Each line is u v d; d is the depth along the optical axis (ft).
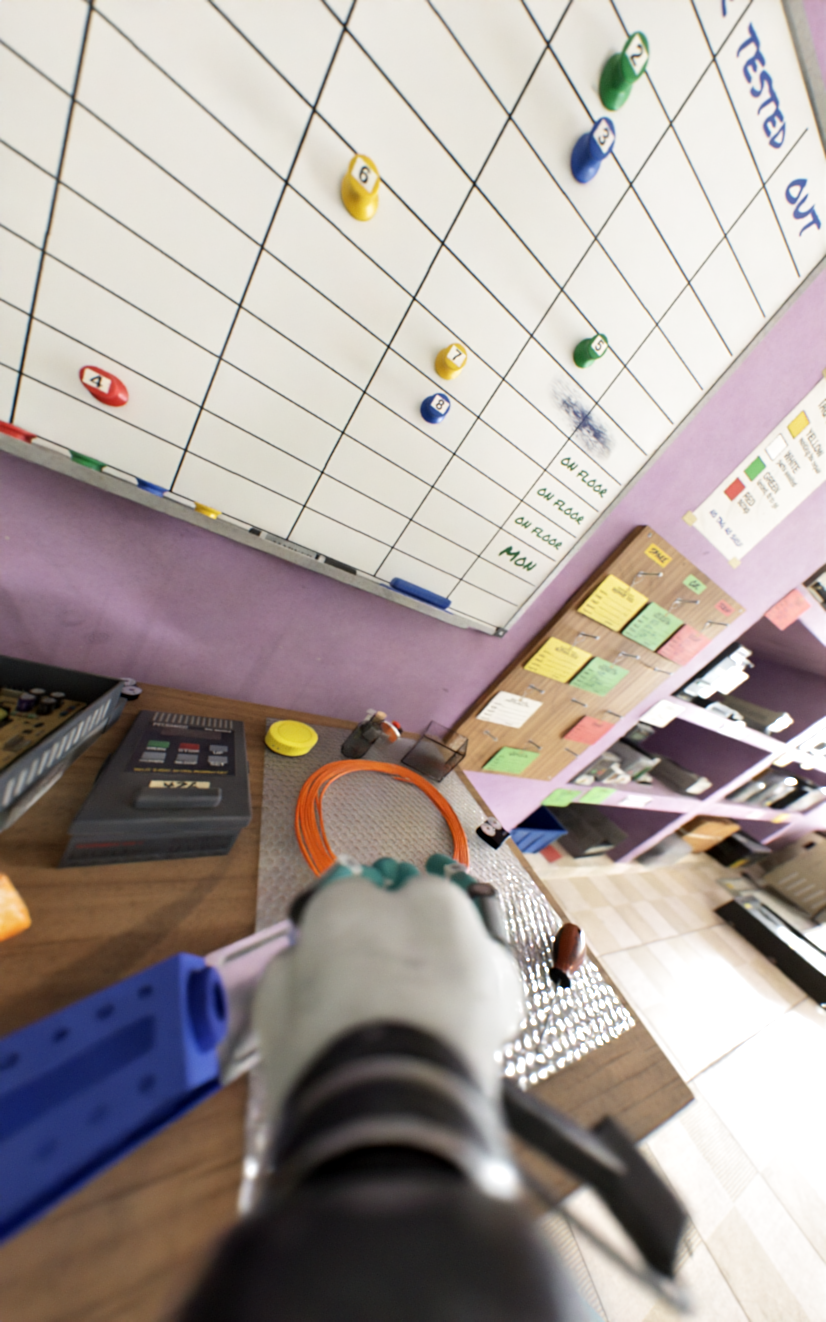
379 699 2.009
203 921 0.767
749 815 5.707
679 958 4.258
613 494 1.613
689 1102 0.829
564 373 1.275
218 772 1.055
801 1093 3.240
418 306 1.064
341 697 1.923
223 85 0.771
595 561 1.862
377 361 1.112
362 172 0.849
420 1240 0.177
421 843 1.279
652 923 4.675
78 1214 0.425
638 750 4.165
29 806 0.822
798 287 1.317
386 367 1.126
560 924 1.183
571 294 1.148
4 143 0.741
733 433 1.650
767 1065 3.370
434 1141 0.226
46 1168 0.368
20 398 0.952
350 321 1.042
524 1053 0.779
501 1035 0.349
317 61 0.785
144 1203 0.447
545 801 3.335
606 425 1.424
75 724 0.838
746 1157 2.581
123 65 0.727
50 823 0.828
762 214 1.165
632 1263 0.285
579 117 0.936
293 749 1.400
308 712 1.920
